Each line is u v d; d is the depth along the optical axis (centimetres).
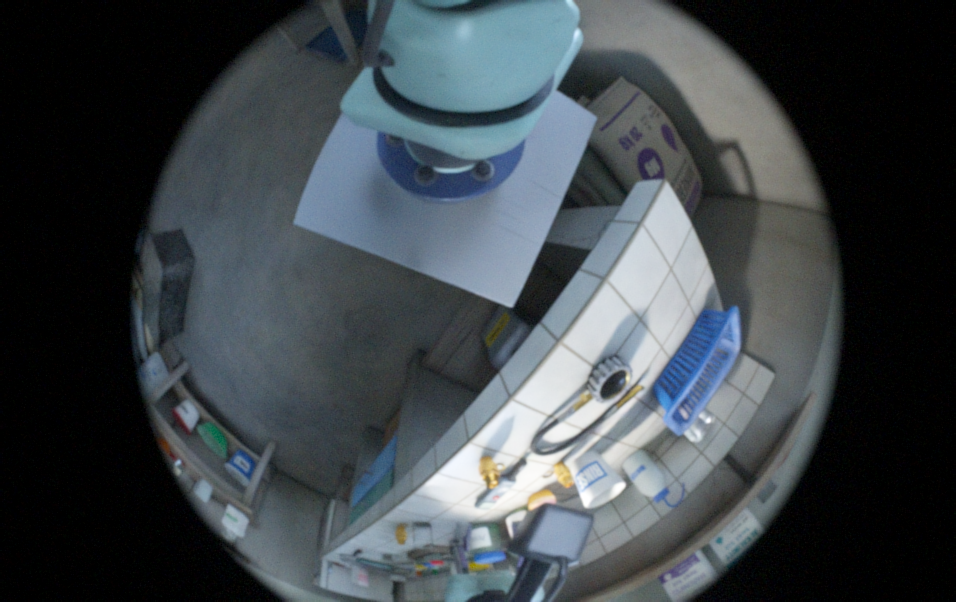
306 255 92.9
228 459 87.8
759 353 35.5
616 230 32.0
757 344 37.1
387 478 57.9
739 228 53.8
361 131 22.9
